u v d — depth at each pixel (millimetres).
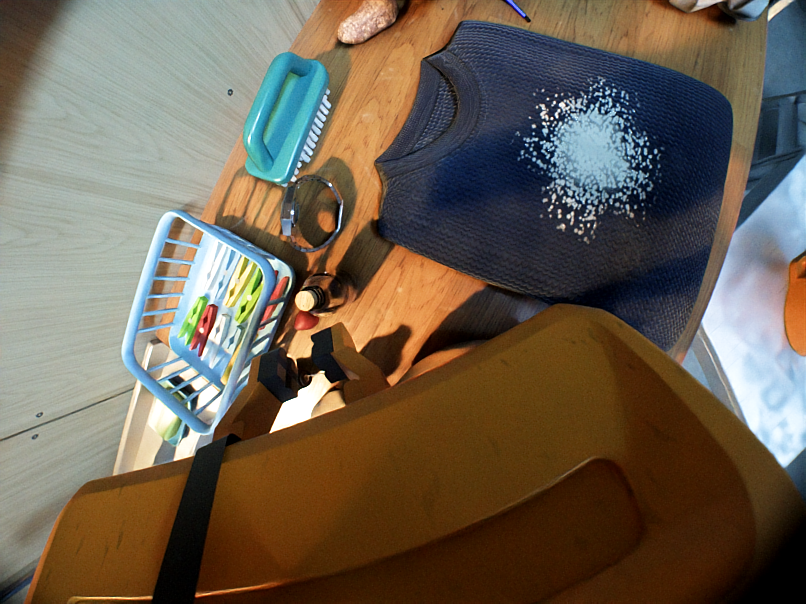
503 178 244
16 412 195
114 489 66
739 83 217
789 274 240
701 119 184
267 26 301
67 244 209
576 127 212
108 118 200
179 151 284
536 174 237
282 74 251
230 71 292
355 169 313
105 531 54
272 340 319
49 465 244
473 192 250
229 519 53
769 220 254
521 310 264
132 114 218
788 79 802
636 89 207
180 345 339
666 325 188
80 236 218
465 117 267
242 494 58
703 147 182
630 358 51
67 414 260
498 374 65
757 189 290
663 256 188
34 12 118
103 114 195
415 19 312
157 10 189
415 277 290
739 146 216
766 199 257
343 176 315
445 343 278
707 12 228
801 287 222
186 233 348
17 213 161
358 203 309
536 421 52
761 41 208
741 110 216
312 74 290
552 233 223
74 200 201
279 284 306
